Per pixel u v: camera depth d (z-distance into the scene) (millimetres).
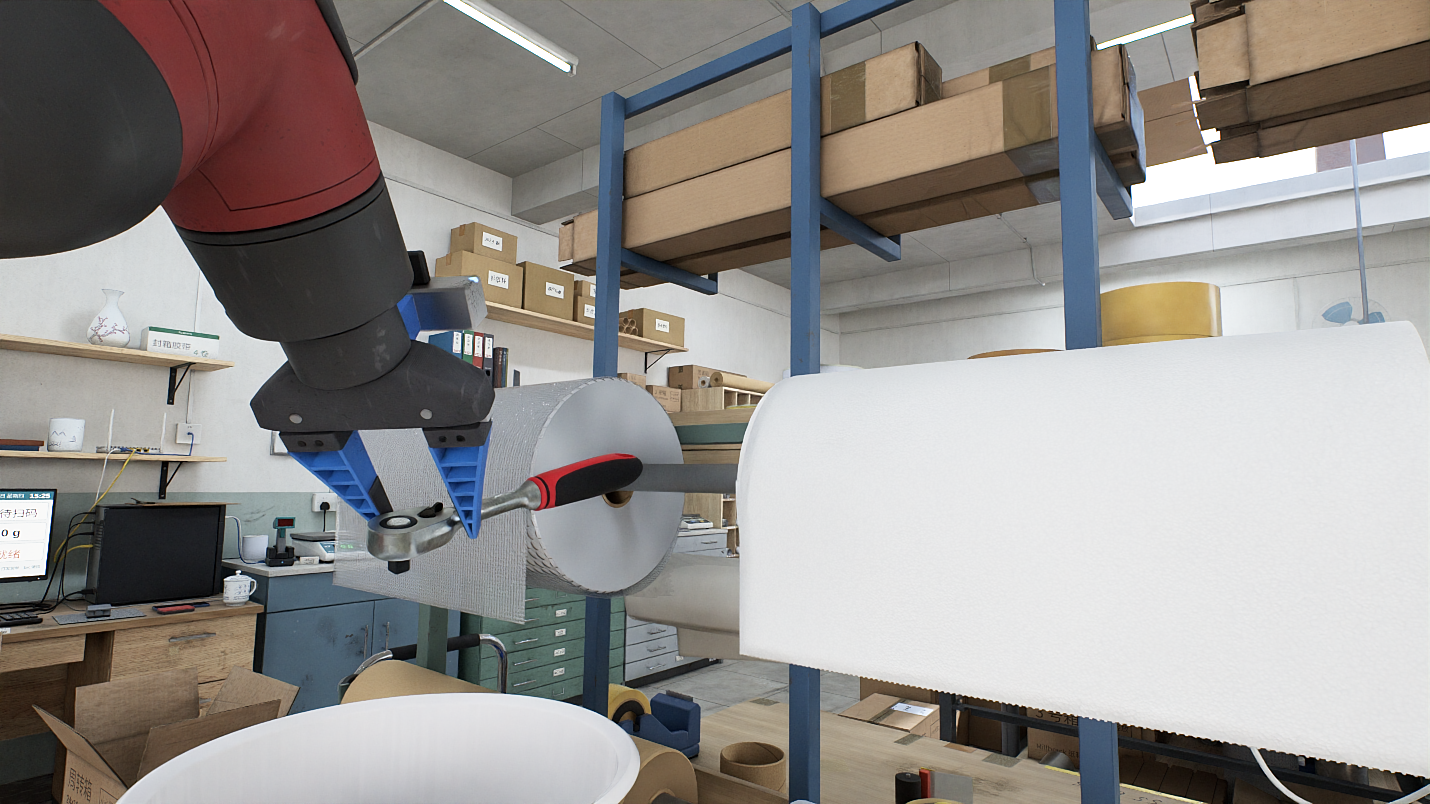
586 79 3410
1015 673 363
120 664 2357
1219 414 333
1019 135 707
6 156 150
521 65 3302
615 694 1058
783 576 454
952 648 384
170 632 2466
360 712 535
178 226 285
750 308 6542
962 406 414
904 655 400
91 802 1002
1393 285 5128
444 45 3158
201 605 2623
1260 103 619
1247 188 4838
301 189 275
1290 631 300
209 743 455
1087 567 348
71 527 2633
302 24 252
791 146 827
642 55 3210
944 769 1105
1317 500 299
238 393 3293
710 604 926
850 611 423
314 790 508
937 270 6188
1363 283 3633
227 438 3250
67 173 157
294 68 251
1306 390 320
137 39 170
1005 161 737
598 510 660
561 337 4796
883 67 806
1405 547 281
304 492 3493
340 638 3006
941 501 396
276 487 3398
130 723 1139
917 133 774
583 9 2902
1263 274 5594
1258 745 303
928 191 816
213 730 1003
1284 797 2106
